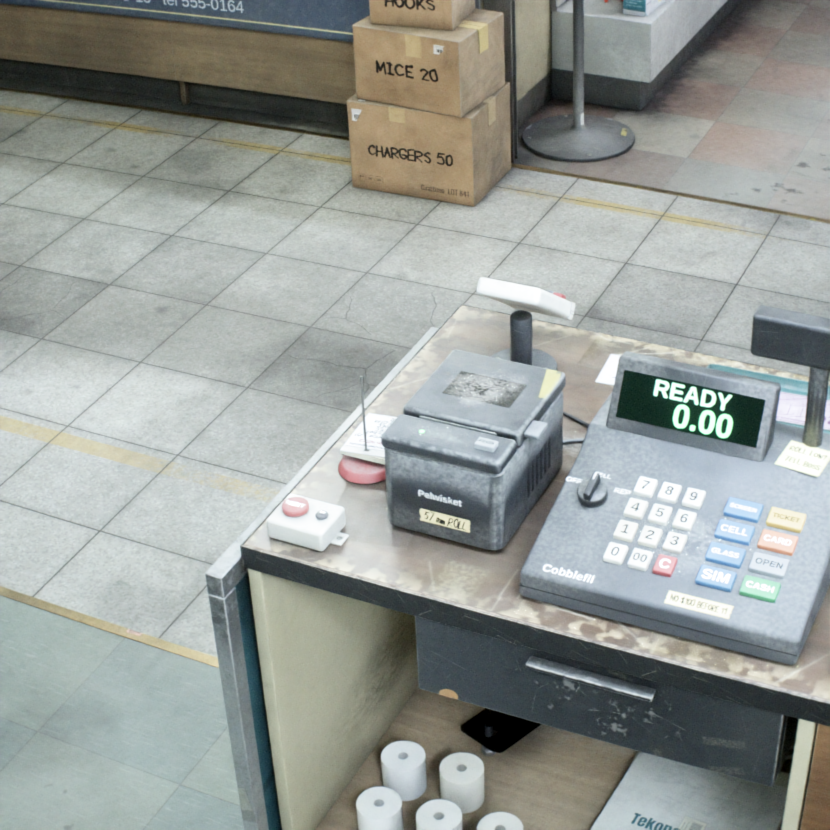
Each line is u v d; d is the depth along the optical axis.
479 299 4.154
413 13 4.412
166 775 2.795
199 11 5.089
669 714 1.677
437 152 4.552
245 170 4.873
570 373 2.095
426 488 1.782
